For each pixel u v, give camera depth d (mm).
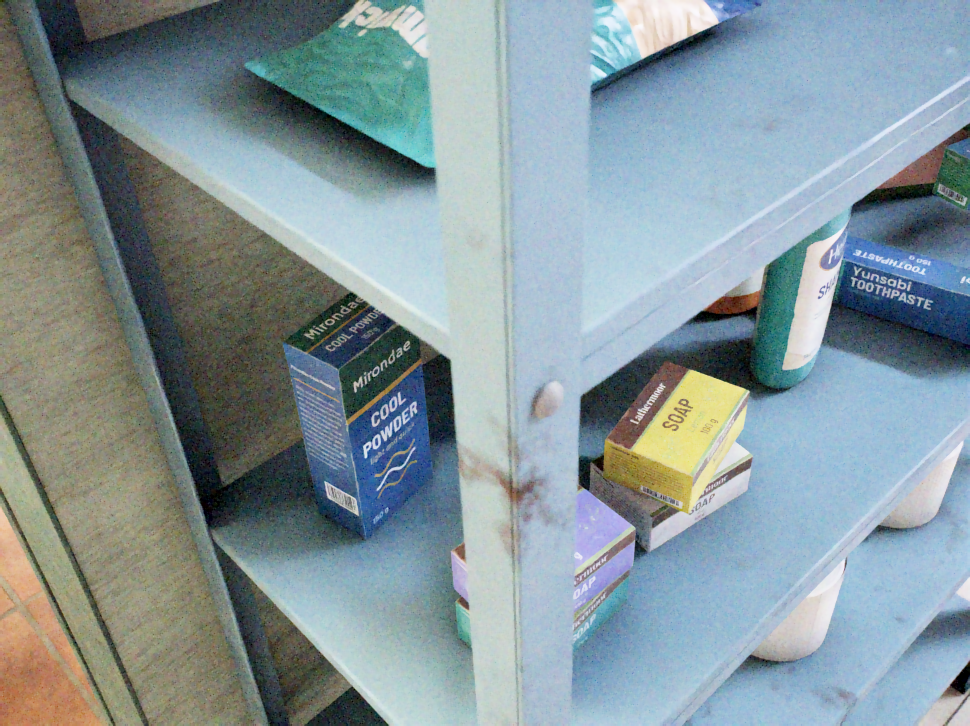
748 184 389
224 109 450
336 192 395
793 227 397
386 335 601
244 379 706
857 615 995
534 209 273
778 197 382
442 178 282
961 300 783
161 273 619
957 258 890
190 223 617
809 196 394
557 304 301
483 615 404
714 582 639
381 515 674
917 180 956
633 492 650
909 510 1053
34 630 1566
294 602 637
